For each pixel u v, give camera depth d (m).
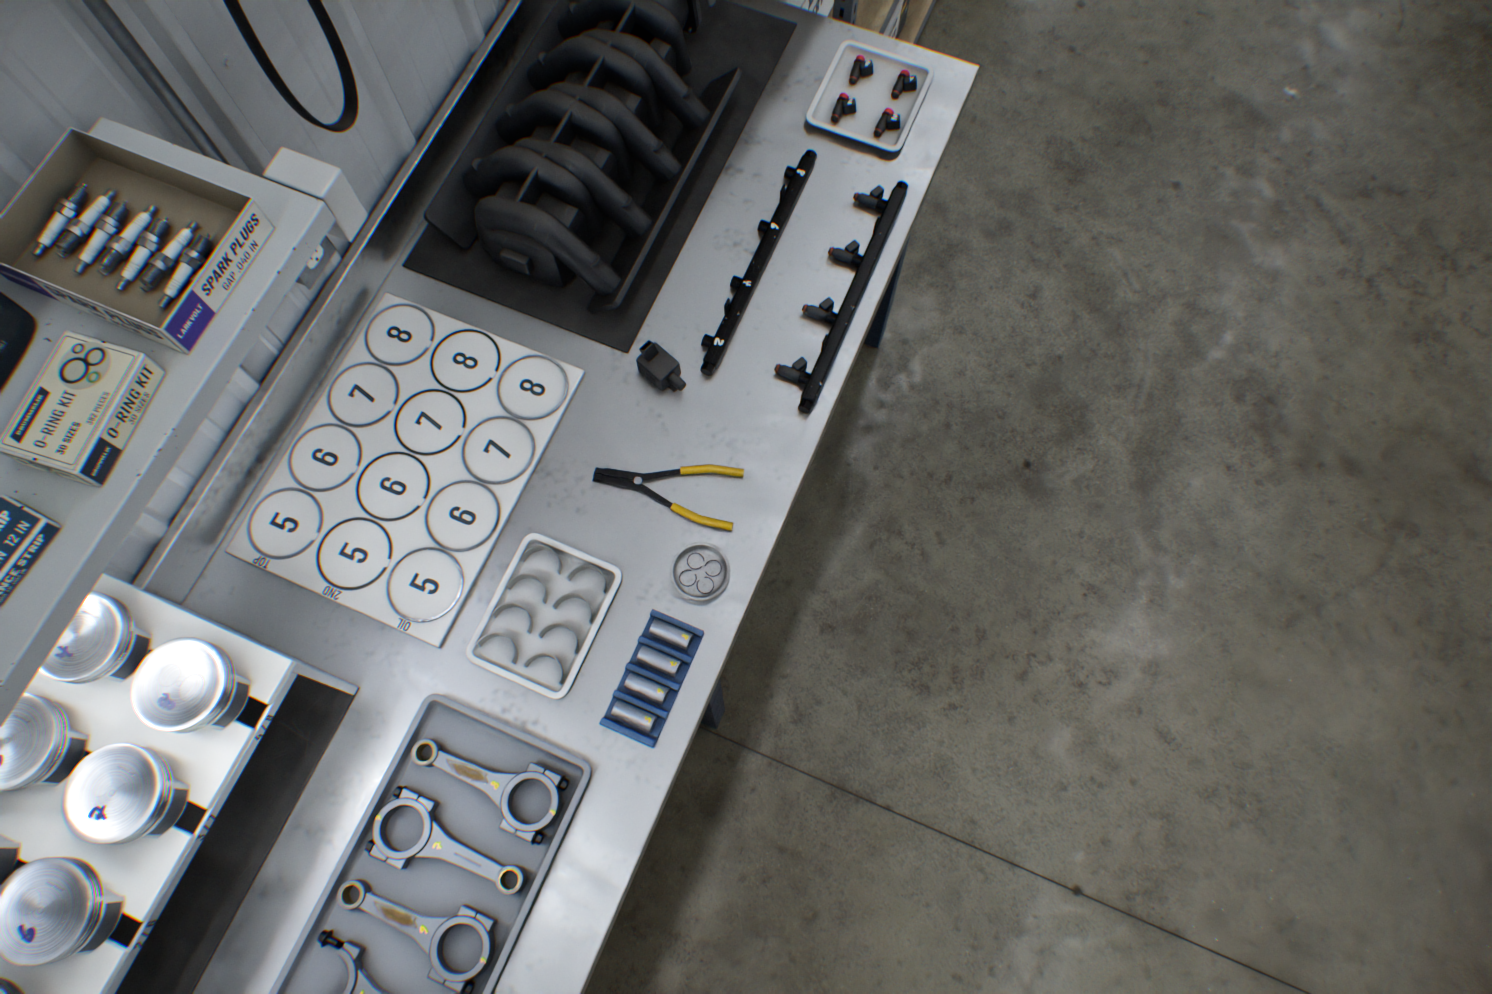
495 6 1.566
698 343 1.453
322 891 1.183
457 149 1.549
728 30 1.647
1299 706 2.174
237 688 1.054
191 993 1.162
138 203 0.915
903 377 2.455
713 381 1.432
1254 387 2.437
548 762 1.249
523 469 1.372
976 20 2.839
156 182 0.923
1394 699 2.177
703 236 1.516
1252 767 2.131
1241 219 2.603
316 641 1.308
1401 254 2.562
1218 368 2.456
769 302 1.476
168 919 1.188
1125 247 2.577
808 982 1.996
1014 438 2.397
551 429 1.396
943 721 2.170
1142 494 2.345
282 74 1.192
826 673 2.208
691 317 1.468
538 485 1.380
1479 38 2.799
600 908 1.193
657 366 1.396
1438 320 2.495
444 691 1.284
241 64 1.126
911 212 1.527
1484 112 2.712
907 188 1.527
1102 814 2.101
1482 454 2.371
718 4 1.667
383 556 1.334
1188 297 2.525
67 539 0.810
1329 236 2.582
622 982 2.000
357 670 1.294
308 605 1.324
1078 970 1.999
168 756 1.059
